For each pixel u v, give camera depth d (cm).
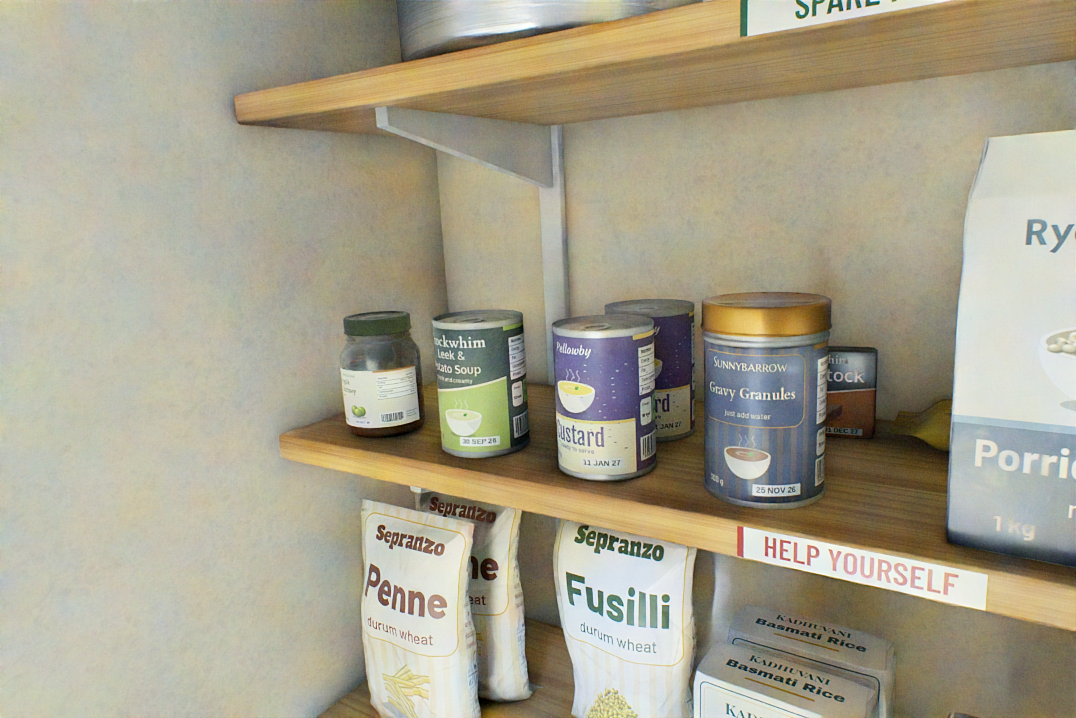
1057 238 35.3
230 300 64.2
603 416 51.3
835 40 40.3
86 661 56.1
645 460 53.1
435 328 58.5
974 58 48.8
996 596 37.8
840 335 65.2
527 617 90.2
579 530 67.0
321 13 70.4
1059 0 34.3
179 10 58.8
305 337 71.3
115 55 54.9
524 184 79.8
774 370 44.6
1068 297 35.5
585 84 50.4
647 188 72.2
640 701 64.2
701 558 77.1
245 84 64.1
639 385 51.6
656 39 41.6
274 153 67.0
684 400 60.3
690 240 70.9
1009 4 34.5
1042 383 36.7
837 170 62.7
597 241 76.3
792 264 66.2
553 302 79.3
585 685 68.7
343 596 77.8
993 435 38.4
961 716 46.0
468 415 58.1
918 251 60.6
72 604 55.0
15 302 50.5
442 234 87.3
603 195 74.9
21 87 50.0
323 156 71.7
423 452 60.8
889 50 44.2
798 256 65.8
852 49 43.2
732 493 47.4
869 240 62.4
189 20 59.5
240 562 66.9
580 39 44.1
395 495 83.5
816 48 42.2
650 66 45.0
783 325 43.8
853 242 63.1
